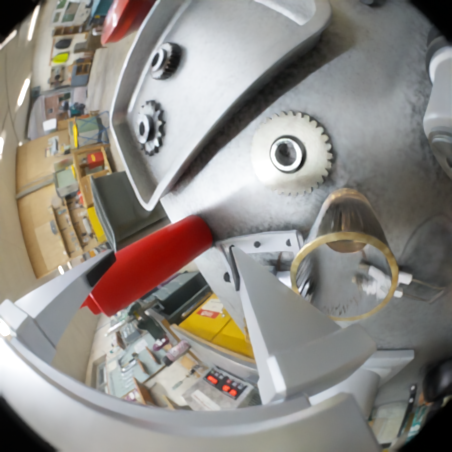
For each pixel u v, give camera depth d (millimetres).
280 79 93
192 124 159
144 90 185
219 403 398
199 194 201
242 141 138
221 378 545
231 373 574
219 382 525
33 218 1695
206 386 522
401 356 71
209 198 193
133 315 1069
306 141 98
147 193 236
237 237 162
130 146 237
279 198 138
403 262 80
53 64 1408
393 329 91
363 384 85
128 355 1534
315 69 73
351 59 52
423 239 63
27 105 1496
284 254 157
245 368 404
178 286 1731
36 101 1900
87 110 3829
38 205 1821
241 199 165
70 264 4918
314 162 101
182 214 242
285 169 112
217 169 168
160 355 1388
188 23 95
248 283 62
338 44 51
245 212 168
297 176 113
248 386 448
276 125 106
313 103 88
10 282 659
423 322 61
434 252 55
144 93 187
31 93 1508
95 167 2678
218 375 575
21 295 805
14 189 1322
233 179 161
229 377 538
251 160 131
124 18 122
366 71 51
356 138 80
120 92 182
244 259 83
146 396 719
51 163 2129
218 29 87
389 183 75
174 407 527
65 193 2162
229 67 106
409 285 77
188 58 122
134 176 231
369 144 76
